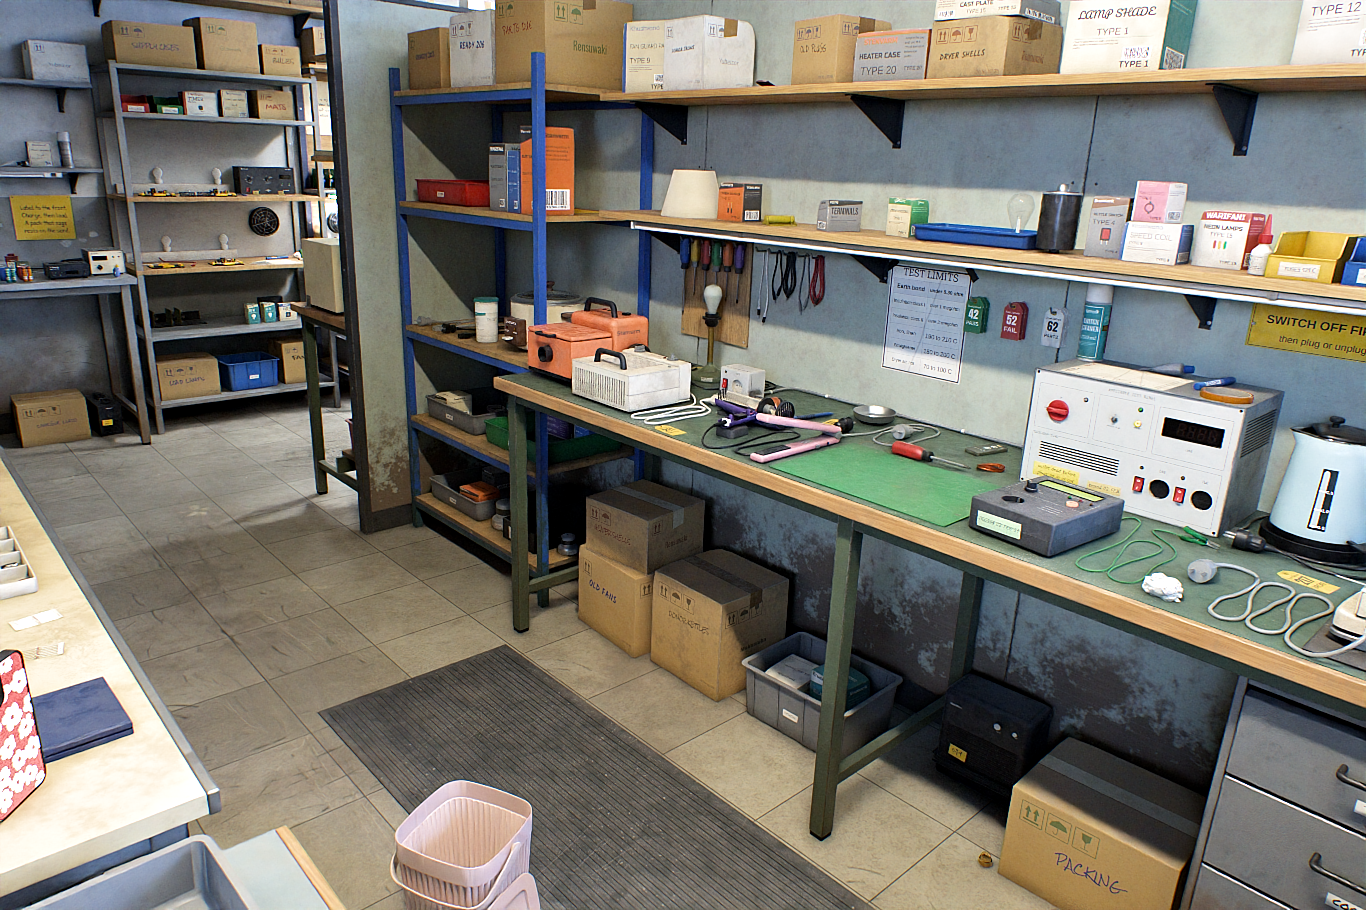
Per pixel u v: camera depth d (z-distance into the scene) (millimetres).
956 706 2271
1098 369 1915
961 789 2297
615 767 2327
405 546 3599
